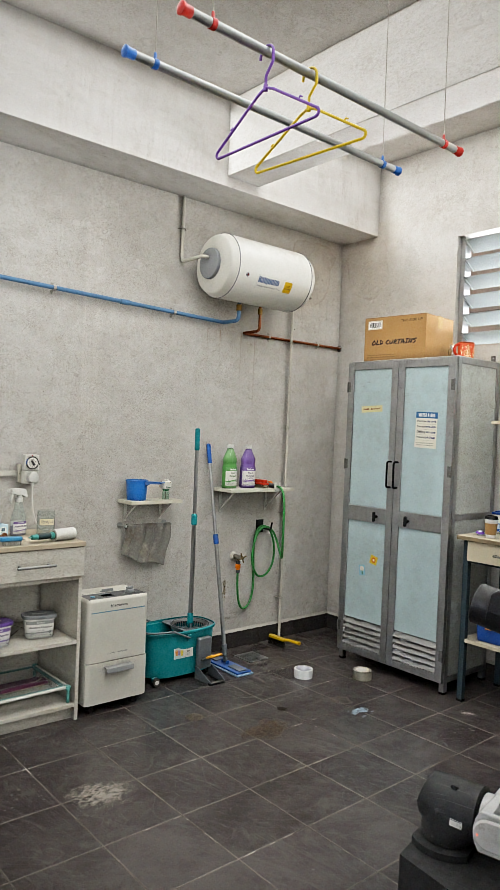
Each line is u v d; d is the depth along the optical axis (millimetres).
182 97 3446
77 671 3059
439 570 3543
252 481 4079
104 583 3610
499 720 3243
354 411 4014
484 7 2507
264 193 3819
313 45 3093
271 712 3235
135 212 3646
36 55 2954
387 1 2752
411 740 2992
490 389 3721
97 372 3539
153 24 2980
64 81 3041
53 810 2330
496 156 3826
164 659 3532
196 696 3391
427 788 1939
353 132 3055
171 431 3846
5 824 2234
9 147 3200
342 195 4226
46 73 2986
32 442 3329
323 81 1923
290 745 2899
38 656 3354
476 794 1874
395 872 2071
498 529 3593
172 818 2315
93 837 2186
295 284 3906
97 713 3139
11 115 2897
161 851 2129
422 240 4193
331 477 4704
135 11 2890
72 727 2981
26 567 2828
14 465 3275
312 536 4605
